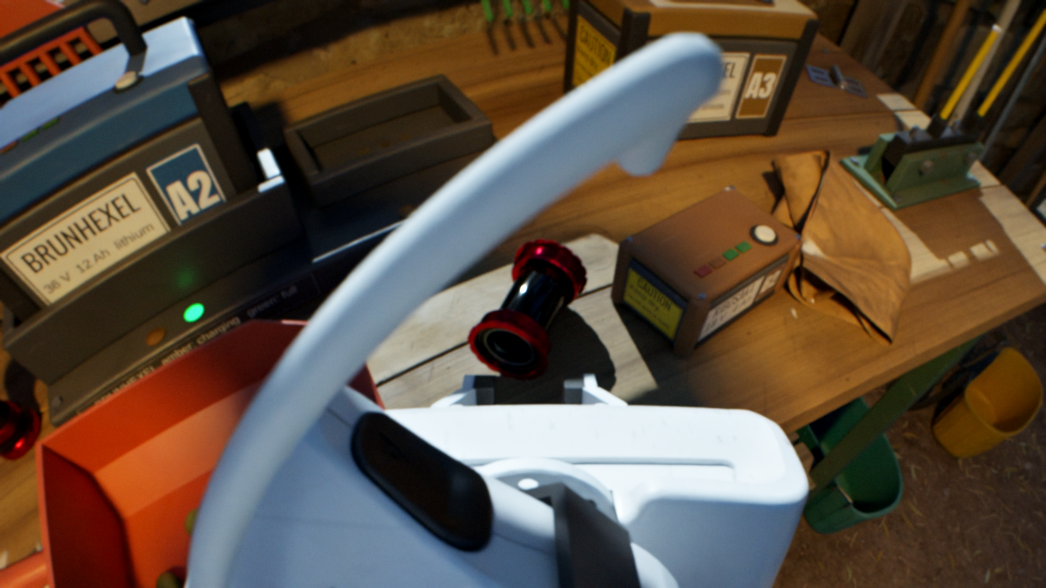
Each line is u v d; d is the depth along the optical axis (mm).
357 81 427
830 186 367
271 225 298
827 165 371
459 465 108
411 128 367
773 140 458
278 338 273
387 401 330
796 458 192
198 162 239
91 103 182
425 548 91
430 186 348
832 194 369
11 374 302
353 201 338
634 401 349
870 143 486
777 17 324
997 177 1426
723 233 327
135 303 276
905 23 731
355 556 92
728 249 323
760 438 204
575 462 189
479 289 361
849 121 494
